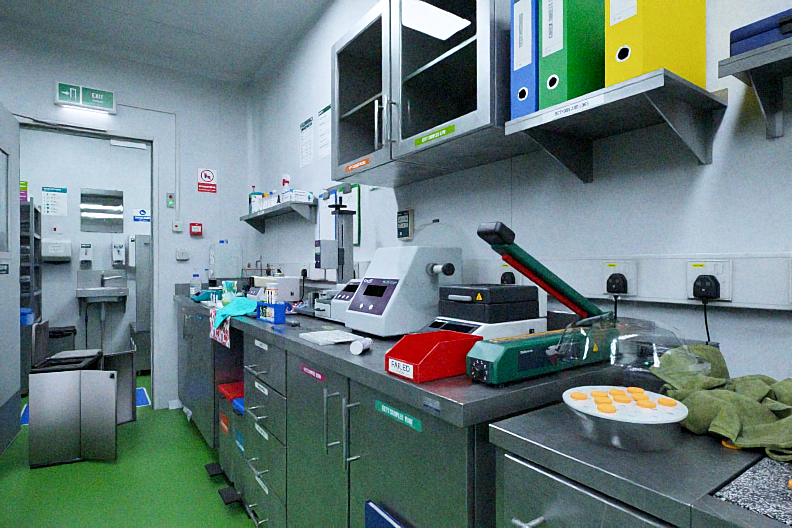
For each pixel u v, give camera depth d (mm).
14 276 2798
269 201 3161
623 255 1126
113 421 2447
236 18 2837
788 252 858
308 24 2864
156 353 3380
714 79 999
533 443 642
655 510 503
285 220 3247
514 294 1141
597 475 561
